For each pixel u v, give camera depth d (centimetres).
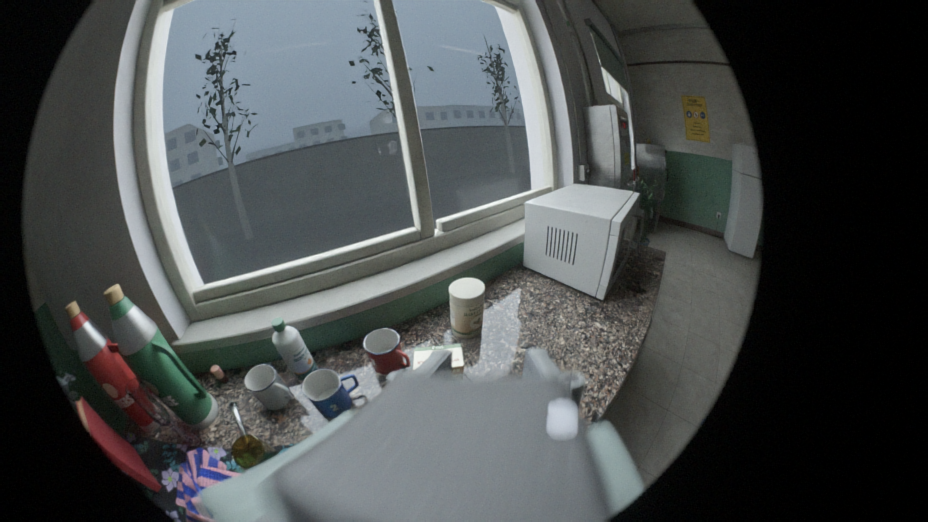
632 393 45.8
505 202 89.3
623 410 41.2
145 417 14.9
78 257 19.0
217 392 36.3
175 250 46.9
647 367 51.8
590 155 93.6
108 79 16.6
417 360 35.2
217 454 18.4
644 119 175.5
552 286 61.5
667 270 105.2
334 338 58.5
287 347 39.4
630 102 161.4
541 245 66.5
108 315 26.1
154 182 39.9
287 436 28.3
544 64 83.6
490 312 59.6
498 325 53.5
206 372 42.5
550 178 102.4
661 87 120.7
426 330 58.8
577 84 86.8
